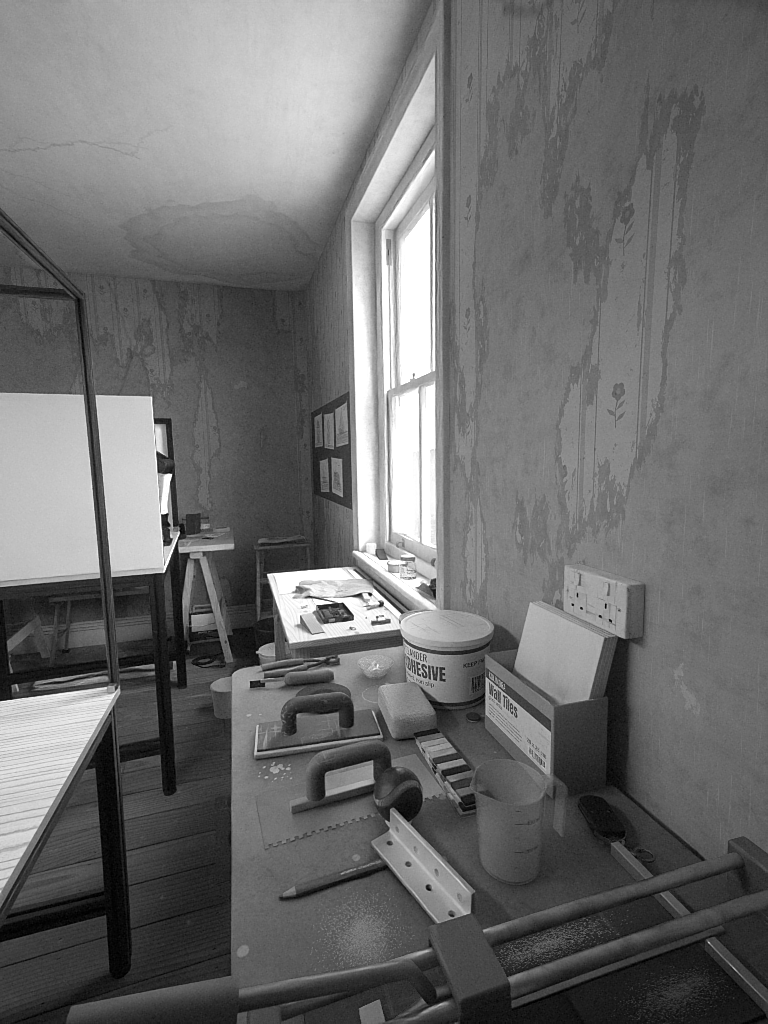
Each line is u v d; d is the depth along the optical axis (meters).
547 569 1.003
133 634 3.618
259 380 3.699
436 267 1.415
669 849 0.686
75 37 1.497
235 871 0.660
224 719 2.521
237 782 0.836
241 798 0.797
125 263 3.145
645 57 0.728
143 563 1.826
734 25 0.608
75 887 1.565
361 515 2.451
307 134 1.926
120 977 1.295
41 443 1.684
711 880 0.612
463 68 1.236
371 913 0.596
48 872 1.625
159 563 1.844
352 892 0.624
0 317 3.206
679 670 0.718
